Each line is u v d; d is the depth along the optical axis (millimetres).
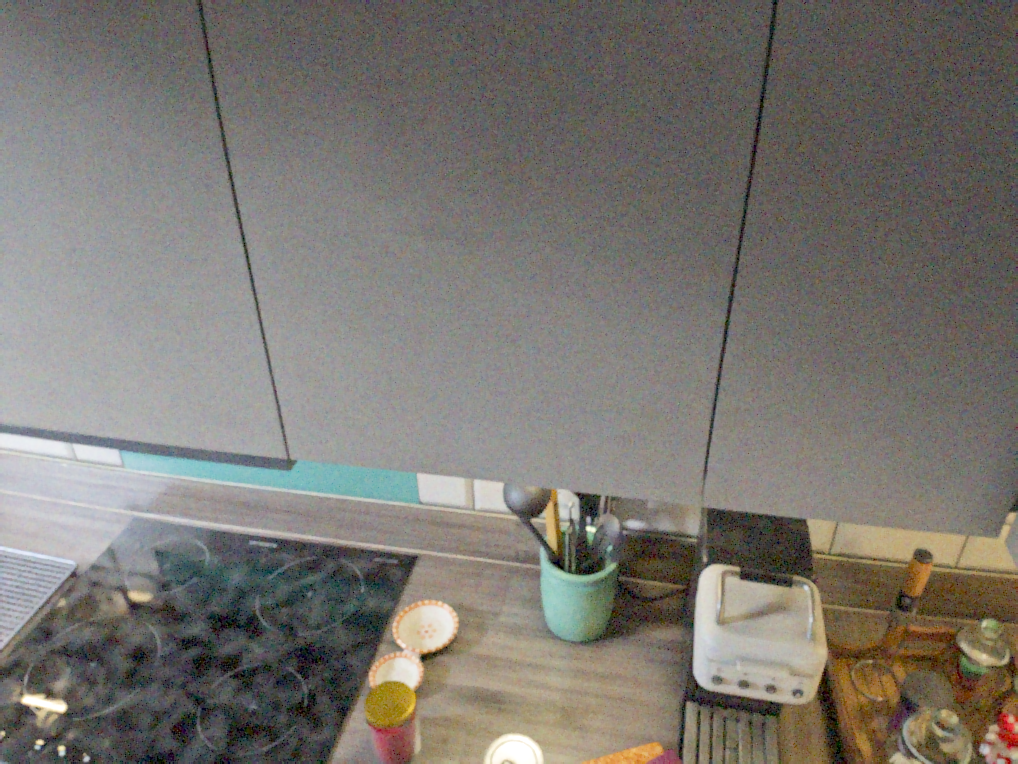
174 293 748
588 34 561
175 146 667
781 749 1053
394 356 738
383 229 671
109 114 662
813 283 626
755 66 551
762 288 636
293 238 693
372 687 1126
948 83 532
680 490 758
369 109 619
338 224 677
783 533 988
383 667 1165
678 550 1283
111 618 1248
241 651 1196
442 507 1351
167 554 1386
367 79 607
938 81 533
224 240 707
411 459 802
